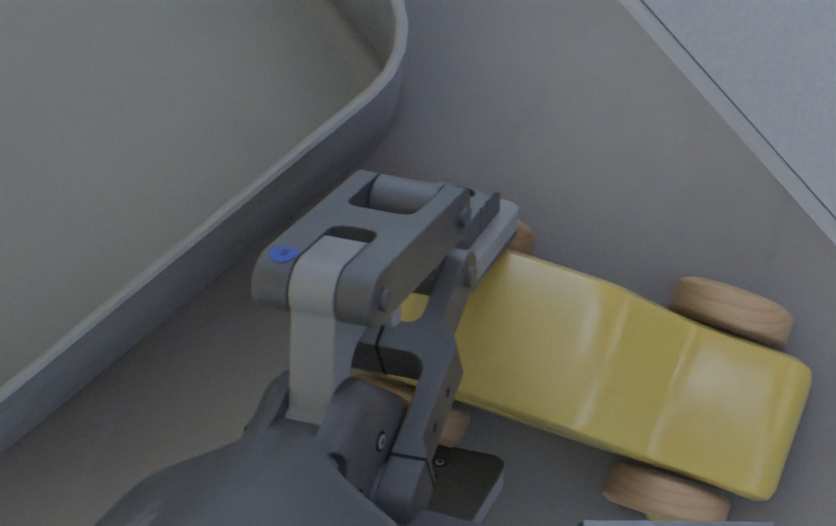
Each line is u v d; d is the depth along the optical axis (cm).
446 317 42.7
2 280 53.2
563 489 52.3
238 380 53.0
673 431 48.9
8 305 53.1
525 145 53.9
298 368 38.5
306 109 53.8
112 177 53.6
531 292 46.9
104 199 53.5
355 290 37.5
